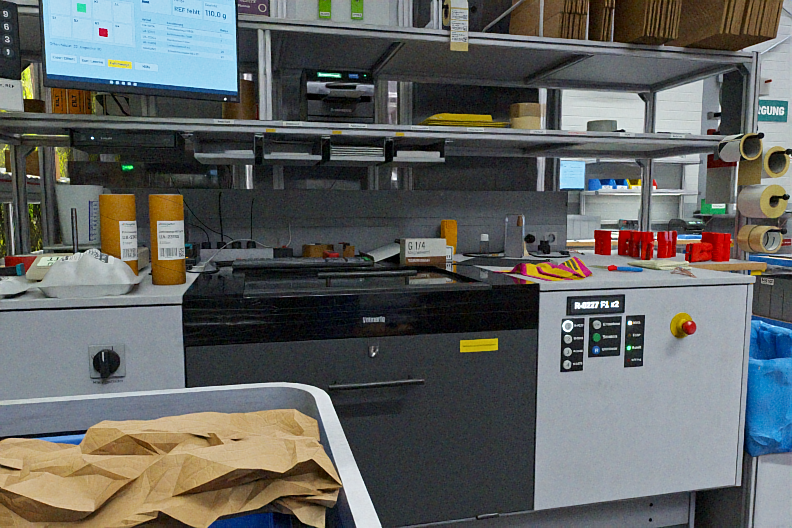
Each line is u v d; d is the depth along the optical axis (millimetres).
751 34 1966
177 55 1648
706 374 1626
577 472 1561
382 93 3032
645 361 1576
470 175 2754
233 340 1316
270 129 1803
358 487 381
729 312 1624
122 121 1717
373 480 1430
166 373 1293
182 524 346
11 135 2079
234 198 2183
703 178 6540
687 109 6411
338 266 1894
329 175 2606
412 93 2757
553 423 1530
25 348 1223
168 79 1642
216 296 1299
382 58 2225
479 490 1499
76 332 1242
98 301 1243
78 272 1246
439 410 1452
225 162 1963
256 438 380
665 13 1979
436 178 2721
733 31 1953
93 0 1539
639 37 1991
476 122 2004
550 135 2034
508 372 1485
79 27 1529
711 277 1597
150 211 1422
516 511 1534
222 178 2503
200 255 2044
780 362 1671
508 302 1463
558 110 2774
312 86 1855
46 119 1671
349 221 2291
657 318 1572
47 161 2287
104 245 1386
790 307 3290
